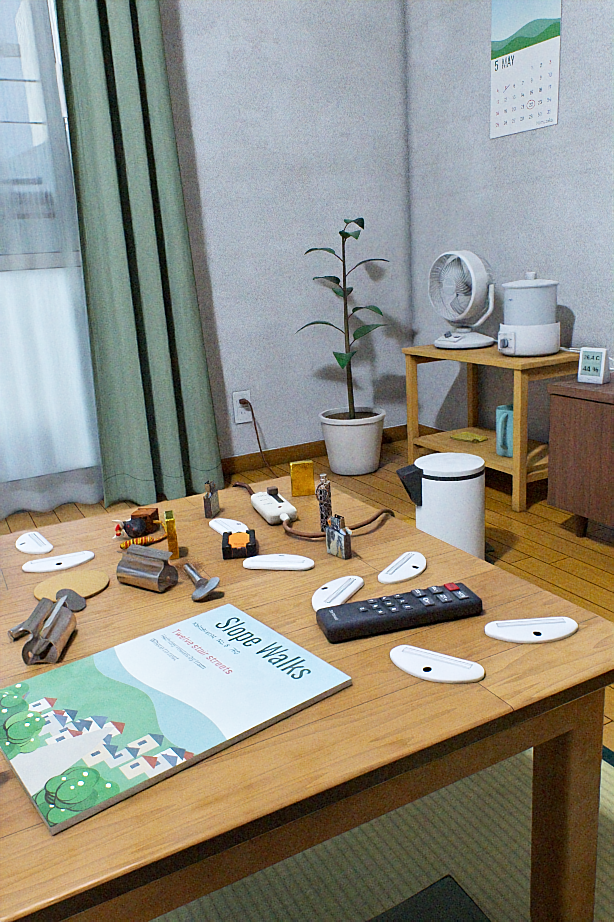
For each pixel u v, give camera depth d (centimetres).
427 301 297.5
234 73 254.2
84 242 230.8
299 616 80.9
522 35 230.6
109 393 246.9
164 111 221.4
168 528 97.6
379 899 92.8
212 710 63.8
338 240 285.5
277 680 67.7
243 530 106.0
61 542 107.9
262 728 61.8
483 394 277.5
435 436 268.2
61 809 53.2
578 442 189.4
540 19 223.4
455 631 75.6
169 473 247.1
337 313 291.9
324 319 289.9
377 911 91.1
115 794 54.3
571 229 227.6
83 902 47.4
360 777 56.1
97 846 50.5
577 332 232.7
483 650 71.7
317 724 62.1
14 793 56.2
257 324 277.4
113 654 74.1
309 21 262.4
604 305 221.8
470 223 267.1
